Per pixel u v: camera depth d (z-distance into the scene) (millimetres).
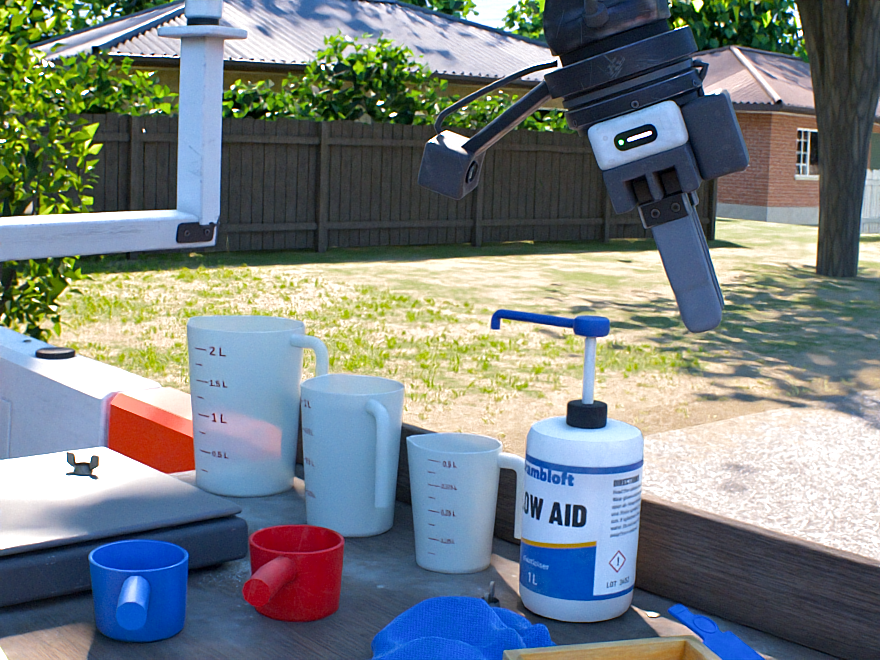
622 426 1127
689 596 1154
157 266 12537
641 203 565
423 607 1015
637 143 539
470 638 997
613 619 1122
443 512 1219
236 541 1213
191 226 1095
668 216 560
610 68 535
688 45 545
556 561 1099
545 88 578
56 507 1182
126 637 1019
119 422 2404
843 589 1024
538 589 1113
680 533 1158
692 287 567
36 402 2720
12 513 1154
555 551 1098
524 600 1134
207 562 1194
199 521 1203
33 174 6546
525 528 1127
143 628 1019
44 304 6190
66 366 2696
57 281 6443
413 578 1217
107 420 2474
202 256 13333
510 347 8134
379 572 1231
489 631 991
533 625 1018
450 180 602
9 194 6041
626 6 536
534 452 1109
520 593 1145
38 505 1185
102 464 1349
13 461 1341
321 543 1150
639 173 544
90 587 1112
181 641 1034
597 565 1094
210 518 1197
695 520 1144
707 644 978
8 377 2850
